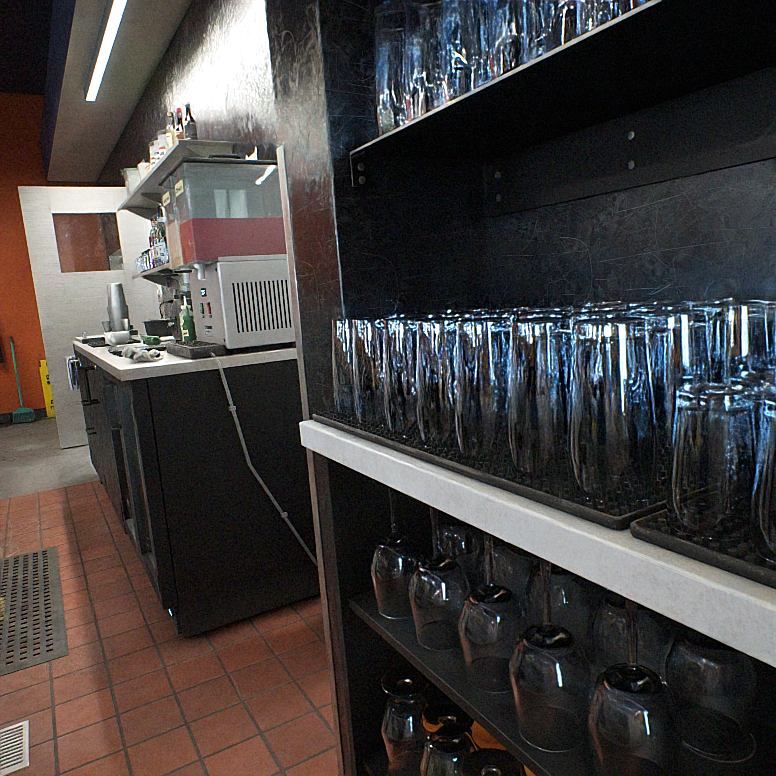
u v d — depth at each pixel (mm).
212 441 1993
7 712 1739
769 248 636
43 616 2263
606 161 785
